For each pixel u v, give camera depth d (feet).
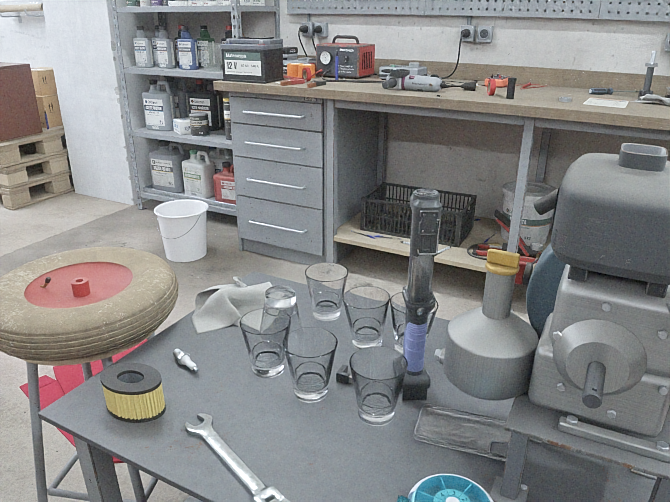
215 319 3.699
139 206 11.845
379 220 8.819
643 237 1.729
